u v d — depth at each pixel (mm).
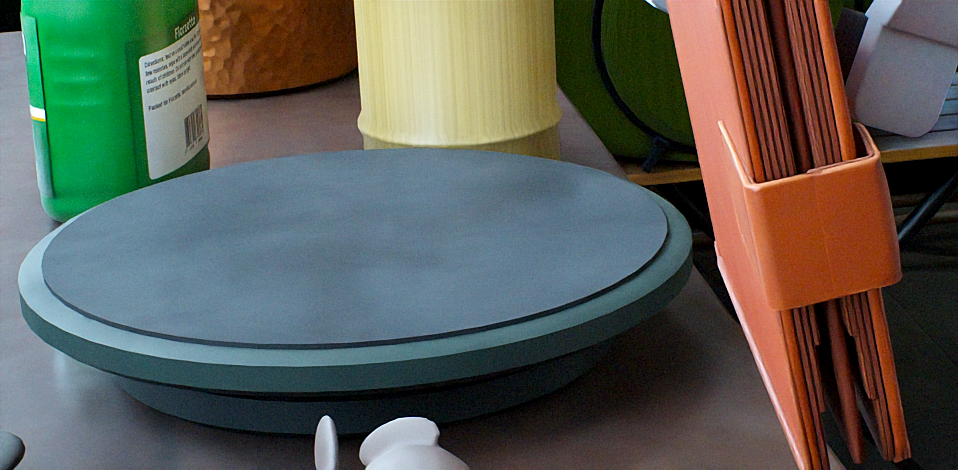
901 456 453
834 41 424
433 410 712
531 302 708
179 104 911
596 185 806
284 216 791
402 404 709
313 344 685
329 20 1066
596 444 702
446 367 684
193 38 924
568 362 735
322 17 1063
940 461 2802
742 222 449
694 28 472
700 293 812
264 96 1062
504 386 720
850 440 453
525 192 803
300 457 703
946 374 3039
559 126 999
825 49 424
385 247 758
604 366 757
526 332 692
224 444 715
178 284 736
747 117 427
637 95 2319
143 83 891
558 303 706
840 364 447
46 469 704
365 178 825
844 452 2838
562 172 821
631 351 767
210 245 768
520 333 692
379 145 924
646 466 686
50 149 897
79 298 729
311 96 1059
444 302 711
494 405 719
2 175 973
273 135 1006
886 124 472
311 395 685
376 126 923
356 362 680
